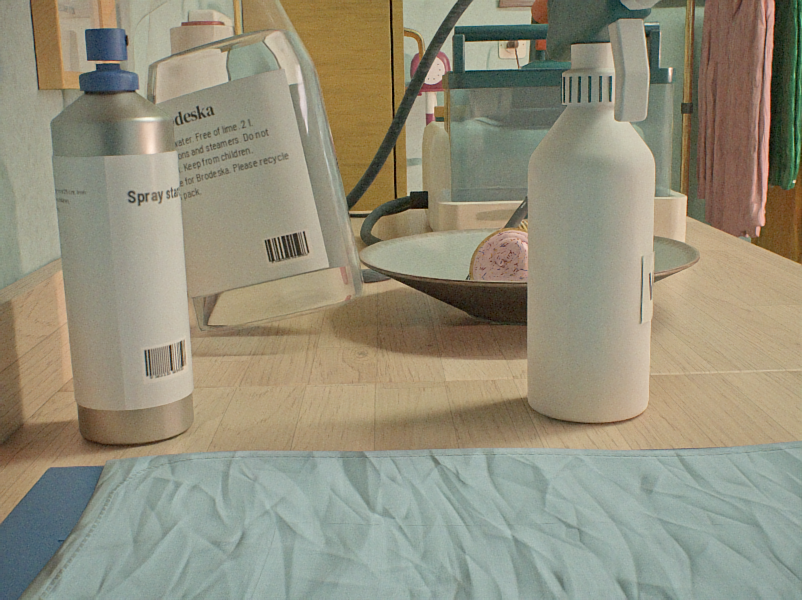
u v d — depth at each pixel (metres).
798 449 0.464
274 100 0.679
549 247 0.519
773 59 2.680
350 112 1.669
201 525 0.399
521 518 0.399
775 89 2.701
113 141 0.482
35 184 0.640
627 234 0.510
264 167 0.682
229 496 0.427
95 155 0.483
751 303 0.805
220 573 0.360
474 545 0.377
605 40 0.507
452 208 0.995
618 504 0.409
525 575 0.353
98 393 0.508
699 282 0.893
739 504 0.406
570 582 0.348
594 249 0.509
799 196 2.750
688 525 0.389
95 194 0.486
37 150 0.646
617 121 0.513
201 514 0.409
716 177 2.910
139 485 0.441
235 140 0.685
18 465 0.493
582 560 0.363
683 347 0.678
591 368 0.522
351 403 0.577
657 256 0.799
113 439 0.513
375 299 0.856
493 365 0.647
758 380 0.601
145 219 0.495
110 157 0.482
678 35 3.097
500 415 0.549
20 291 0.562
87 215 0.489
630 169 0.503
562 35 0.526
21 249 0.613
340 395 0.592
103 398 0.508
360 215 1.376
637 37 0.479
